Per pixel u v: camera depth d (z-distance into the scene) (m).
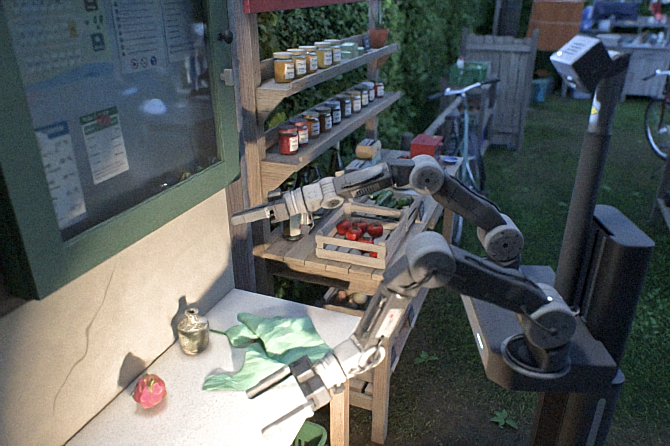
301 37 3.024
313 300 3.218
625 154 5.872
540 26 7.061
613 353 1.229
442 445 2.211
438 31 5.387
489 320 1.266
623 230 1.176
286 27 2.805
